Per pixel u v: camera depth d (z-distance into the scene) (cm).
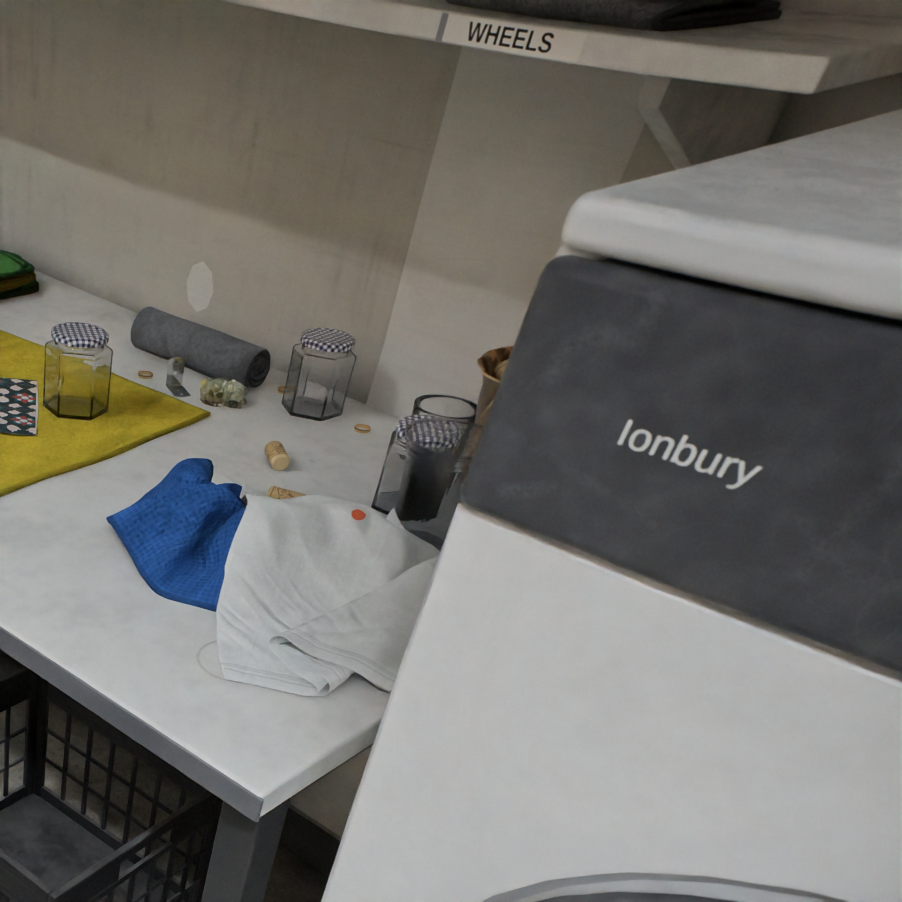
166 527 101.0
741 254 42.1
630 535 48.7
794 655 46.9
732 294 43.1
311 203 135.9
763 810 50.8
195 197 147.7
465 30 87.3
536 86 113.8
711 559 46.8
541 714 56.5
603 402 47.1
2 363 140.4
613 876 58.4
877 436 41.3
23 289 164.7
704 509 46.2
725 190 46.4
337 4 93.5
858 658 45.7
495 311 125.2
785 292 41.9
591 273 45.6
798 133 101.5
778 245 41.4
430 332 131.7
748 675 48.5
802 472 43.3
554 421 48.9
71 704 176.2
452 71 118.8
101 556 103.2
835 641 45.1
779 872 51.6
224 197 144.4
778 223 42.1
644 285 44.5
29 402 130.6
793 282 41.5
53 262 171.6
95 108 153.6
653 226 43.7
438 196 124.7
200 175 145.7
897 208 44.7
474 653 57.7
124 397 135.1
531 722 57.2
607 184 112.7
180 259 153.6
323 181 133.7
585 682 54.0
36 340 149.4
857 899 49.8
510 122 116.7
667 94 84.9
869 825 48.0
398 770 65.3
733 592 46.8
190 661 90.2
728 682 49.2
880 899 49.2
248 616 95.8
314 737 83.3
